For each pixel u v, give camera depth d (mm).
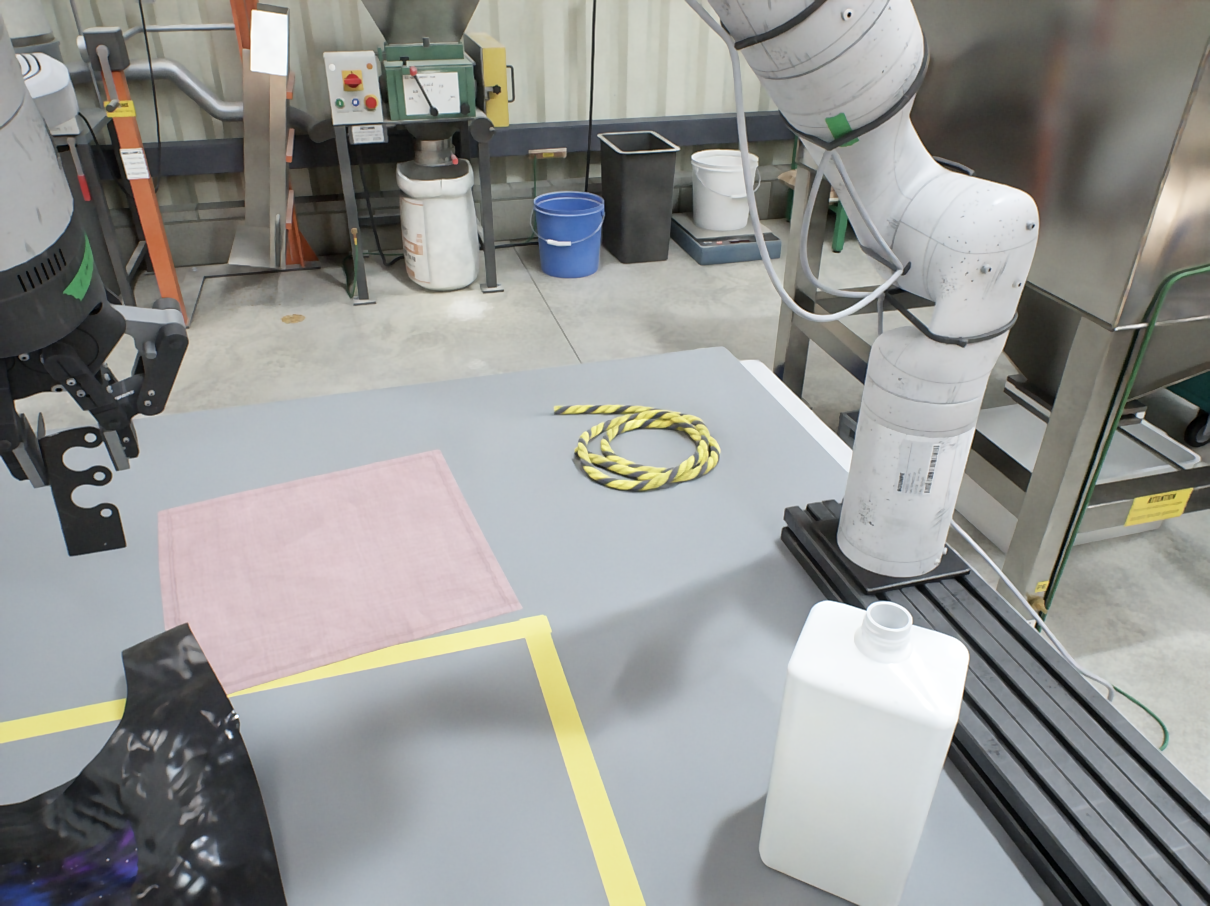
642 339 3306
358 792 632
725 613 794
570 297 3663
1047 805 578
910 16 497
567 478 982
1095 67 1332
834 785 517
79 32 3369
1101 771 601
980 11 1555
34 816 611
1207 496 1660
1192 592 2085
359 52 3204
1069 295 1444
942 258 616
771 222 4559
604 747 666
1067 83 1387
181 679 663
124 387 439
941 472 711
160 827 576
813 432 1077
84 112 3456
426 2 3176
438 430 1072
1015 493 1648
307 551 867
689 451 1032
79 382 400
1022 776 597
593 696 710
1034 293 1773
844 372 3076
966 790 635
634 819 614
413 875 577
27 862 572
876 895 547
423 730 680
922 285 646
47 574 837
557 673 731
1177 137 1217
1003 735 630
